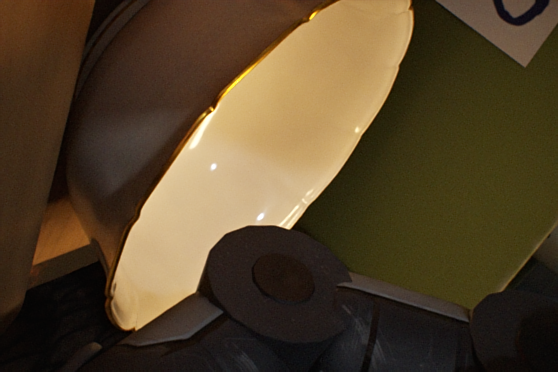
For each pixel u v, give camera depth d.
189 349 0.127
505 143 0.273
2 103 0.138
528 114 0.267
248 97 0.273
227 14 0.194
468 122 0.277
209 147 0.274
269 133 0.276
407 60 0.283
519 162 0.272
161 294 0.247
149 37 0.197
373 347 0.138
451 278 0.292
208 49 0.189
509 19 0.263
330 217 0.311
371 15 0.235
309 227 0.316
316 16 0.250
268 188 0.277
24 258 0.177
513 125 0.270
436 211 0.290
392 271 0.303
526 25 0.261
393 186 0.296
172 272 0.255
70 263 0.370
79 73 0.224
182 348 0.127
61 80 0.146
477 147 0.278
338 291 0.143
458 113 0.278
